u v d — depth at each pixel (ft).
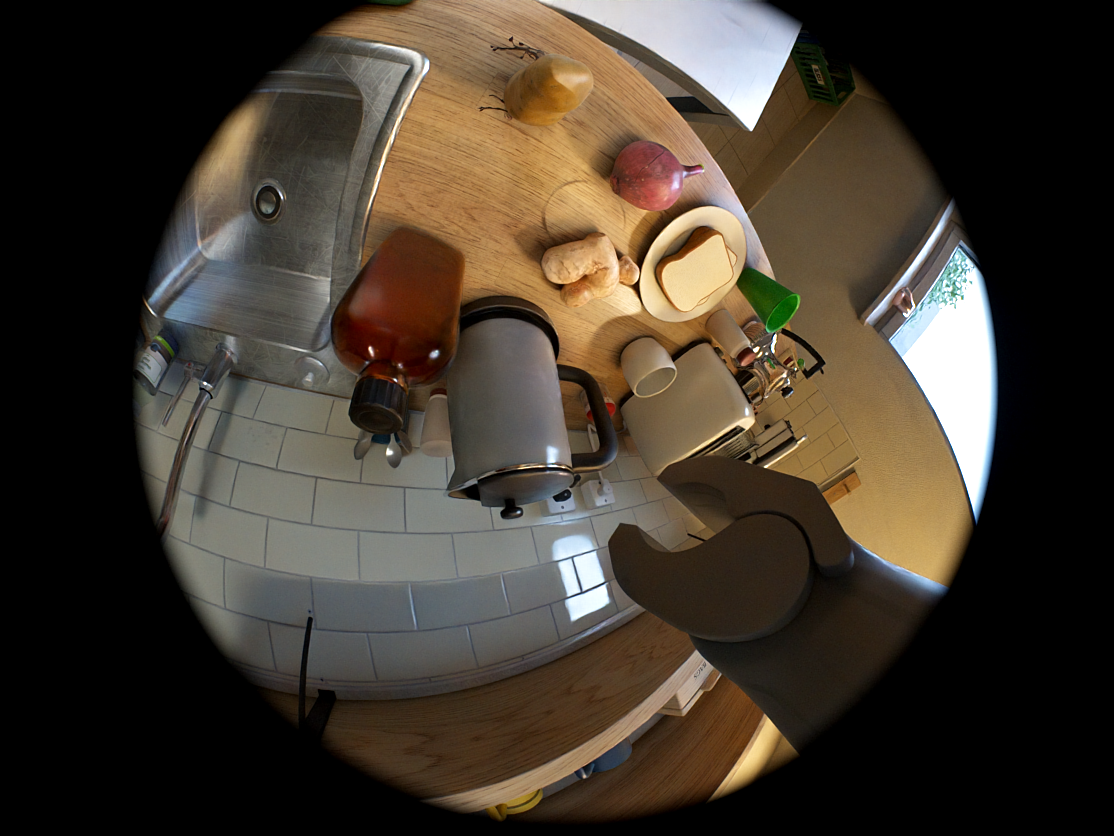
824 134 1.503
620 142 0.600
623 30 0.285
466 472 0.721
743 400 1.309
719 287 1.081
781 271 2.703
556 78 0.222
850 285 1.833
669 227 0.848
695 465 0.396
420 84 0.312
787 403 2.544
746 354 1.244
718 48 0.286
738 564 0.193
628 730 0.321
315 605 0.504
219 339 0.504
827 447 2.005
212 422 0.494
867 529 1.307
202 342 0.432
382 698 0.391
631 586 0.285
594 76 0.402
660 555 0.294
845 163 1.407
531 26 0.237
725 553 0.217
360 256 0.661
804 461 2.223
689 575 0.232
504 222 0.765
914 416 1.072
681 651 0.669
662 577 0.259
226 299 0.535
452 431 0.835
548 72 0.213
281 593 0.421
